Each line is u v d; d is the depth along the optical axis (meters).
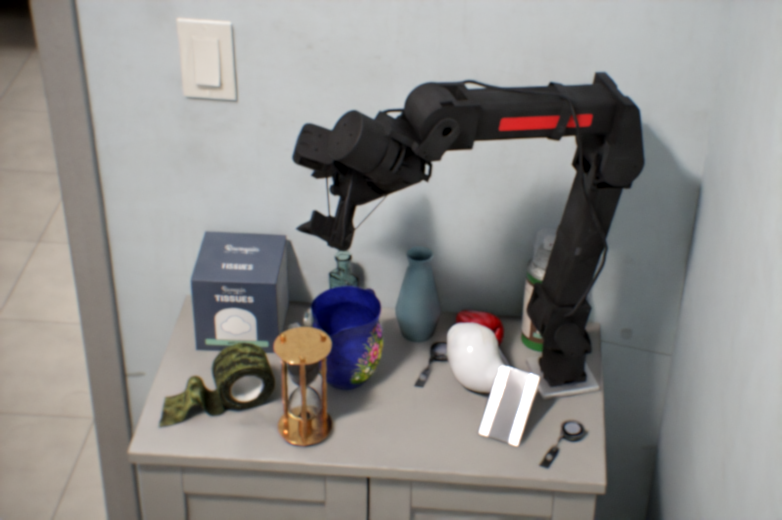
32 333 3.225
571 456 1.833
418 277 1.948
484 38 1.809
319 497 1.853
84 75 1.871
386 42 1.821
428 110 1.593
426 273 1.950
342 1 1.791
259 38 1.828
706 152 1.884
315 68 1.849
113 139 1.931
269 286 1.906
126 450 2.252
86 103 1.887
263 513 1.886
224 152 1.933
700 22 1.780
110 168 1.959
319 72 1.852
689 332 1.928
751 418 1.449
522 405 1.850
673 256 1.993
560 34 1.800
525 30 1.800
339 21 1.807
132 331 2.128
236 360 1.849
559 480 1.798
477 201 1.957
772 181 1.419
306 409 1.791
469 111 1.605
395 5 1.790
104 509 2.800
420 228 1.989
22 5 4.534
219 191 1.971
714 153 1.813
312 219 1.677
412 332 1.993
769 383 1.369
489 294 2.051
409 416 1.881
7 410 3.018
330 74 1.853
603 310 2.056
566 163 1.912
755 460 1.415
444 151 1.615
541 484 1.803
